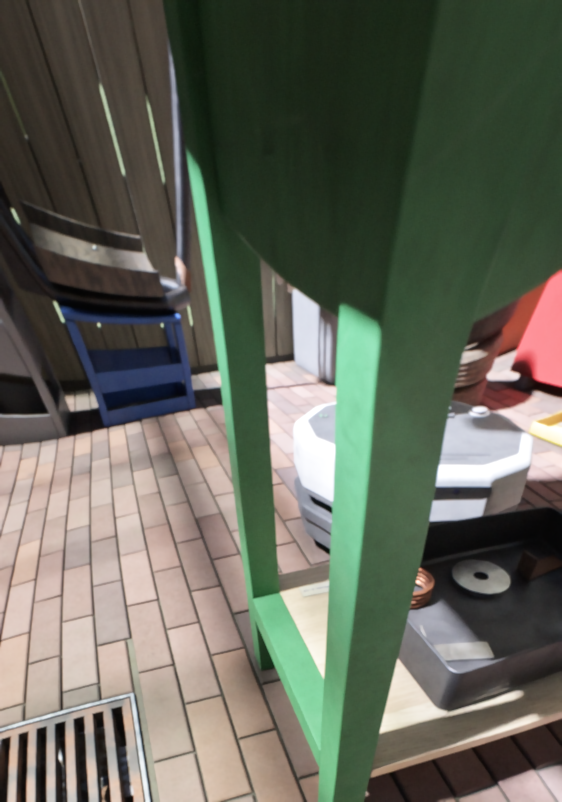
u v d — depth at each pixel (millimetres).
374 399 188
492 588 647
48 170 1789
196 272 1925
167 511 1172
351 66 198
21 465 1497
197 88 354
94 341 1956
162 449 1462
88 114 1772
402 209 155
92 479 1349
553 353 1644
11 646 876
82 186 1805
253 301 396
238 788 660
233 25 297
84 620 910
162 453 1438
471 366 1485
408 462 219
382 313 165
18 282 1463
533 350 1707
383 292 163
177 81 373
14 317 1496
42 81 1749
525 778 652
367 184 169
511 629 605
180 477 1313
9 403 1791
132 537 1098
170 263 1898
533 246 185
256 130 284
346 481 243
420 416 199
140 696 786
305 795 652
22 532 1183
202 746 708
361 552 256
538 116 161
